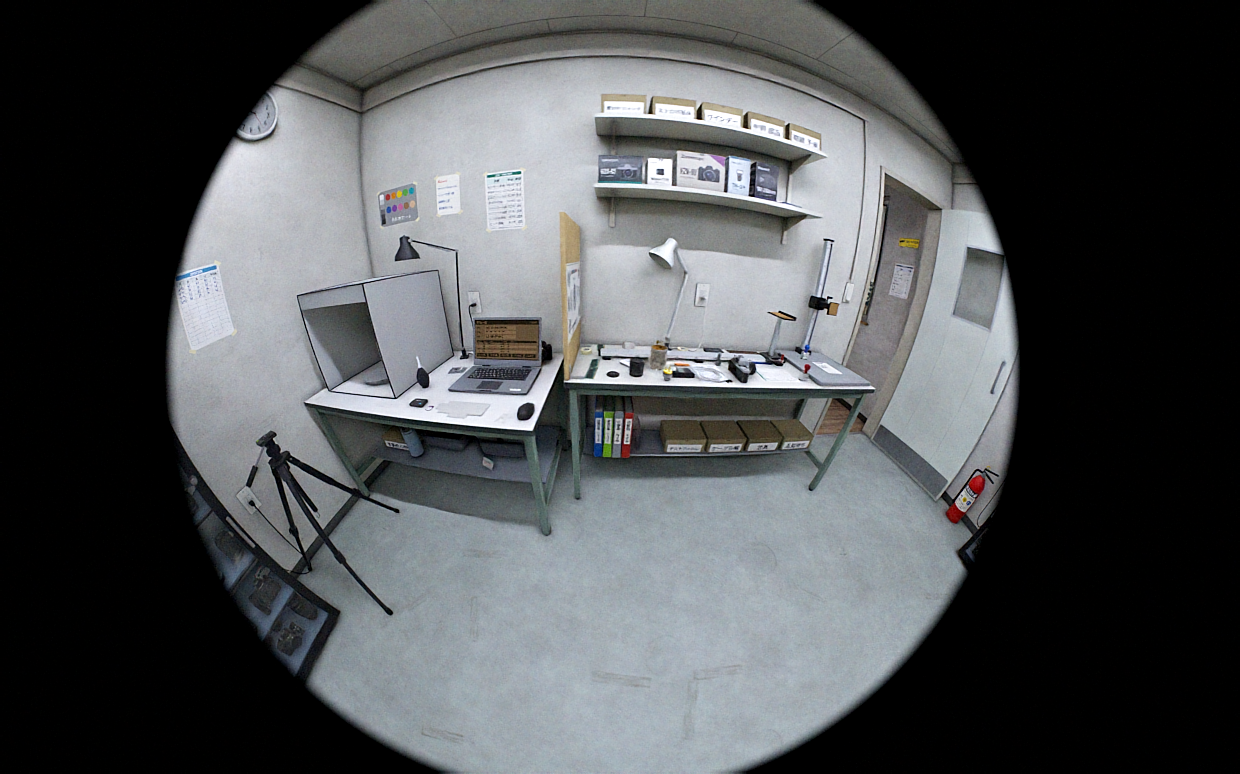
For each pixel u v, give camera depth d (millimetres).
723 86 807
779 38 533
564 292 864
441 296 1252
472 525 1164
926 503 931
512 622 767
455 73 801
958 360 850
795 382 1005
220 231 376
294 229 732
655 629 752
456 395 1004
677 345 1404
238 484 496
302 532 764
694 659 629
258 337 642
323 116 643
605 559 1042
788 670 501
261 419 655
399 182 1068
